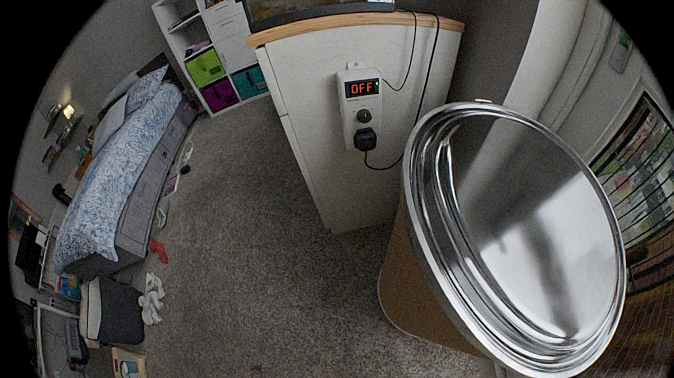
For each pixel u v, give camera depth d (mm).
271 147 1179
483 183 180
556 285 129
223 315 767
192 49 842
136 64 688
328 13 177
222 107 1473
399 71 292
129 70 679
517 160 192
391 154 511
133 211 806
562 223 153
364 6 172
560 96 188
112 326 488
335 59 253
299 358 687
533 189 174
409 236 194
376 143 417
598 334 101
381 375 643
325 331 727
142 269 894
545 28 84
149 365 635
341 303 768
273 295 797
